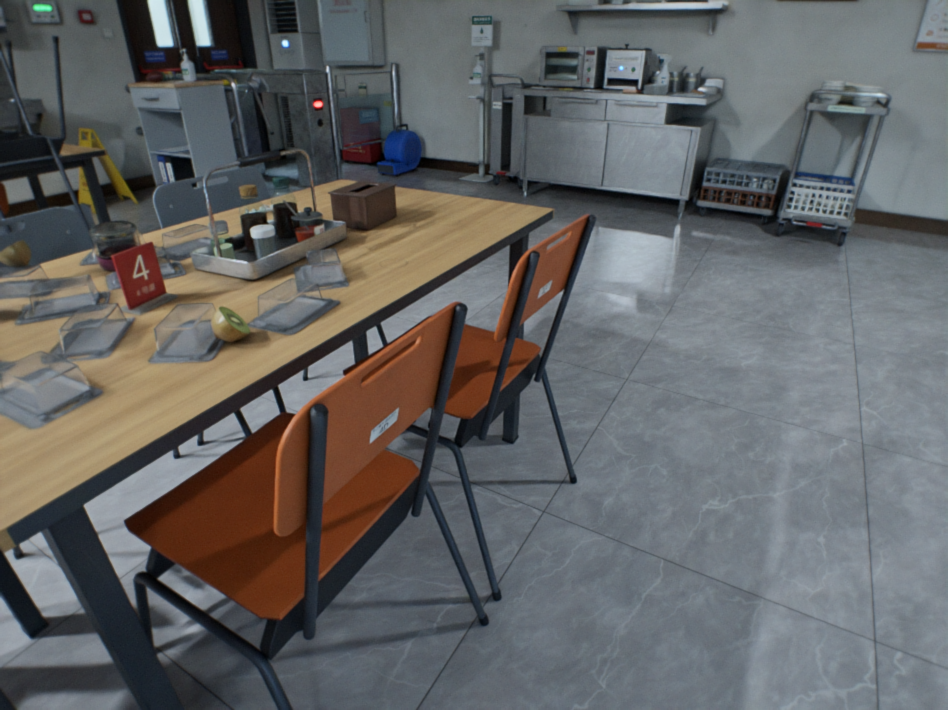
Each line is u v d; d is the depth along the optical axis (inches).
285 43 223.68
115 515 58.63
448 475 64.71
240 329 30.49
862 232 152.48
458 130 214.89
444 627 47.55
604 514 59.26
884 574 51.90
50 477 21.23
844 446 69.18
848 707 41.08
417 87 215.86
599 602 49.72
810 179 157.04
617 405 77.39
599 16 172.78
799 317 102.93
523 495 61.82
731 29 156.68
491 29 184.83
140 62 192.04
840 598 49.68
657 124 153.85
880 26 139.52
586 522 58.26
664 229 152.72
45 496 20.31
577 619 48.22
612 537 56.44
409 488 39.24
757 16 152.21
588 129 164.19
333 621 47.97
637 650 45.61
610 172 167.26
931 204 149.91
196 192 59.41
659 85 151.42
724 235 148.29
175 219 57.65
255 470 39.44
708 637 46.55
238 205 63.77
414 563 53.57
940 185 147.09
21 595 44.24
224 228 40.85
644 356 89.67
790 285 117.00
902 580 51.24
